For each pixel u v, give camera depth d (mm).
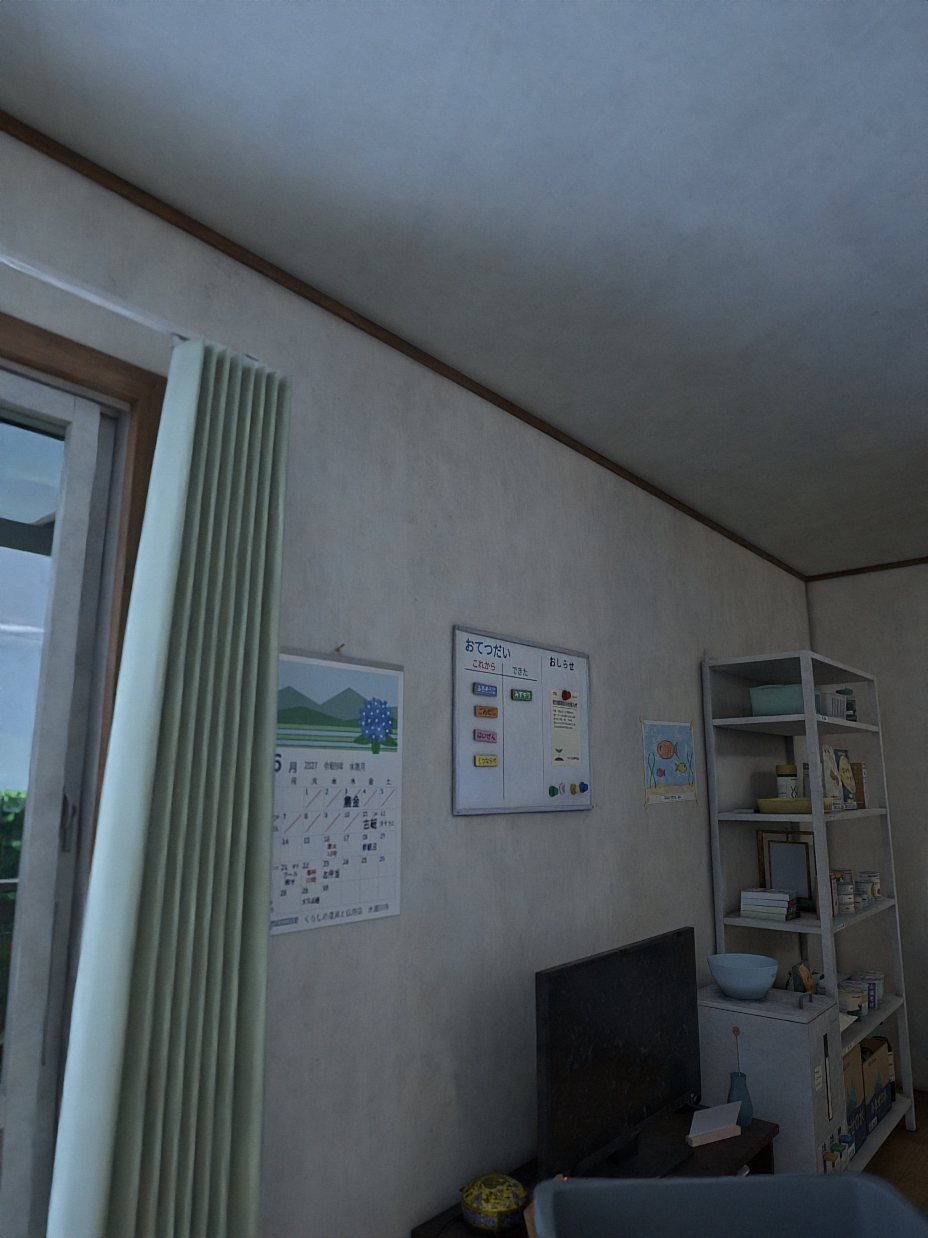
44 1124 1258
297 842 1614
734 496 3178
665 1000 2188
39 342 1341
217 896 1344
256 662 1428
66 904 1334
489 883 2053
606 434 2618
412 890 1843
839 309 1916
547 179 1505
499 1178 1720
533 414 2477
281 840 1586
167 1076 1260
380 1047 1709
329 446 1829
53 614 1341
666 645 3000
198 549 1390
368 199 1557
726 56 1239
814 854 3083
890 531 3611
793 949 3587
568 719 2414
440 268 1771
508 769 2161
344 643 1786
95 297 1331
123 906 1206
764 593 3888
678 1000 2244
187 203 1563
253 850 1414
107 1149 1134
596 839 2462
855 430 2577
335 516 1815
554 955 2222
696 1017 2313
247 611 1459
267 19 1178
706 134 1395
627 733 2691
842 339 2047
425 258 1736
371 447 1933
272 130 1387
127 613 1398
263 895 1389
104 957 1195
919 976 3762
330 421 1841
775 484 3049
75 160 1424
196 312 1599
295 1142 1518
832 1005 2609
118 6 1152
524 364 2180
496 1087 1970
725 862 3151
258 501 1490
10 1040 1206
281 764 1610
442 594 2062
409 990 1795
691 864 2925
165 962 1261
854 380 2256
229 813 1362
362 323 1948
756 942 3283
